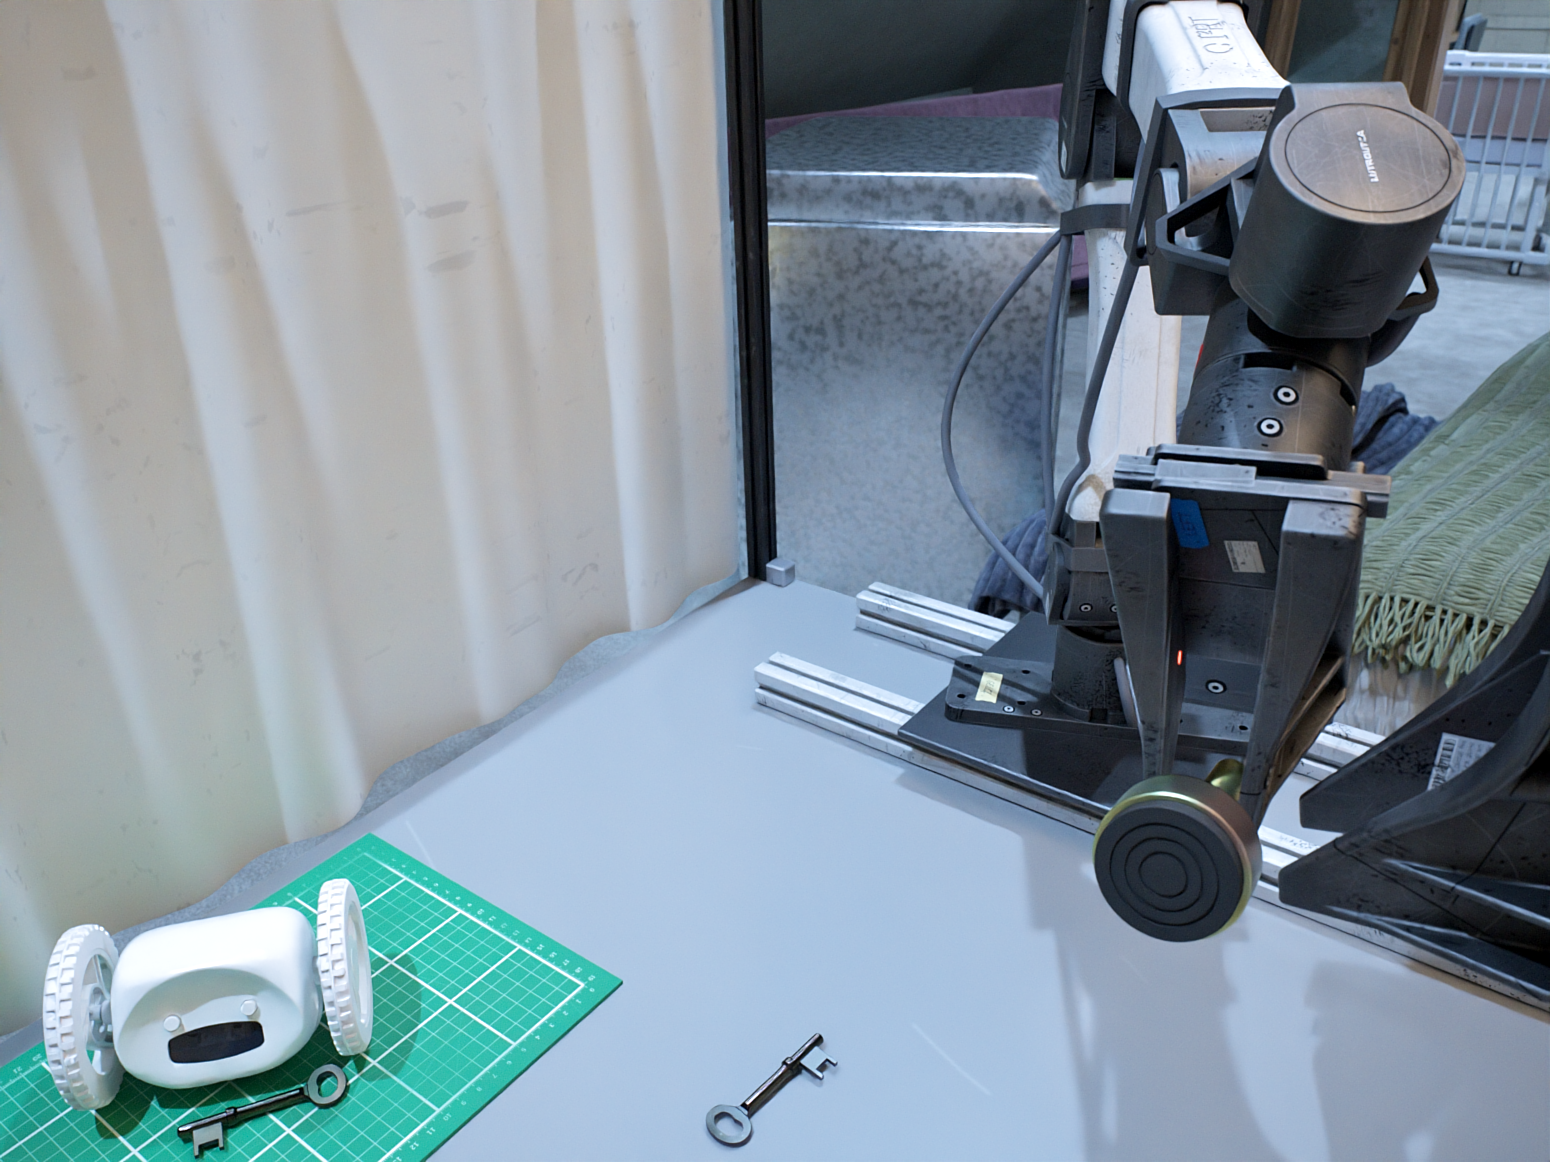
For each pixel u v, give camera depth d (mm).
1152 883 378
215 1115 601
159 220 630
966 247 2261
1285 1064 624
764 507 1067
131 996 586
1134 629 406
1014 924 716
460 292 794
